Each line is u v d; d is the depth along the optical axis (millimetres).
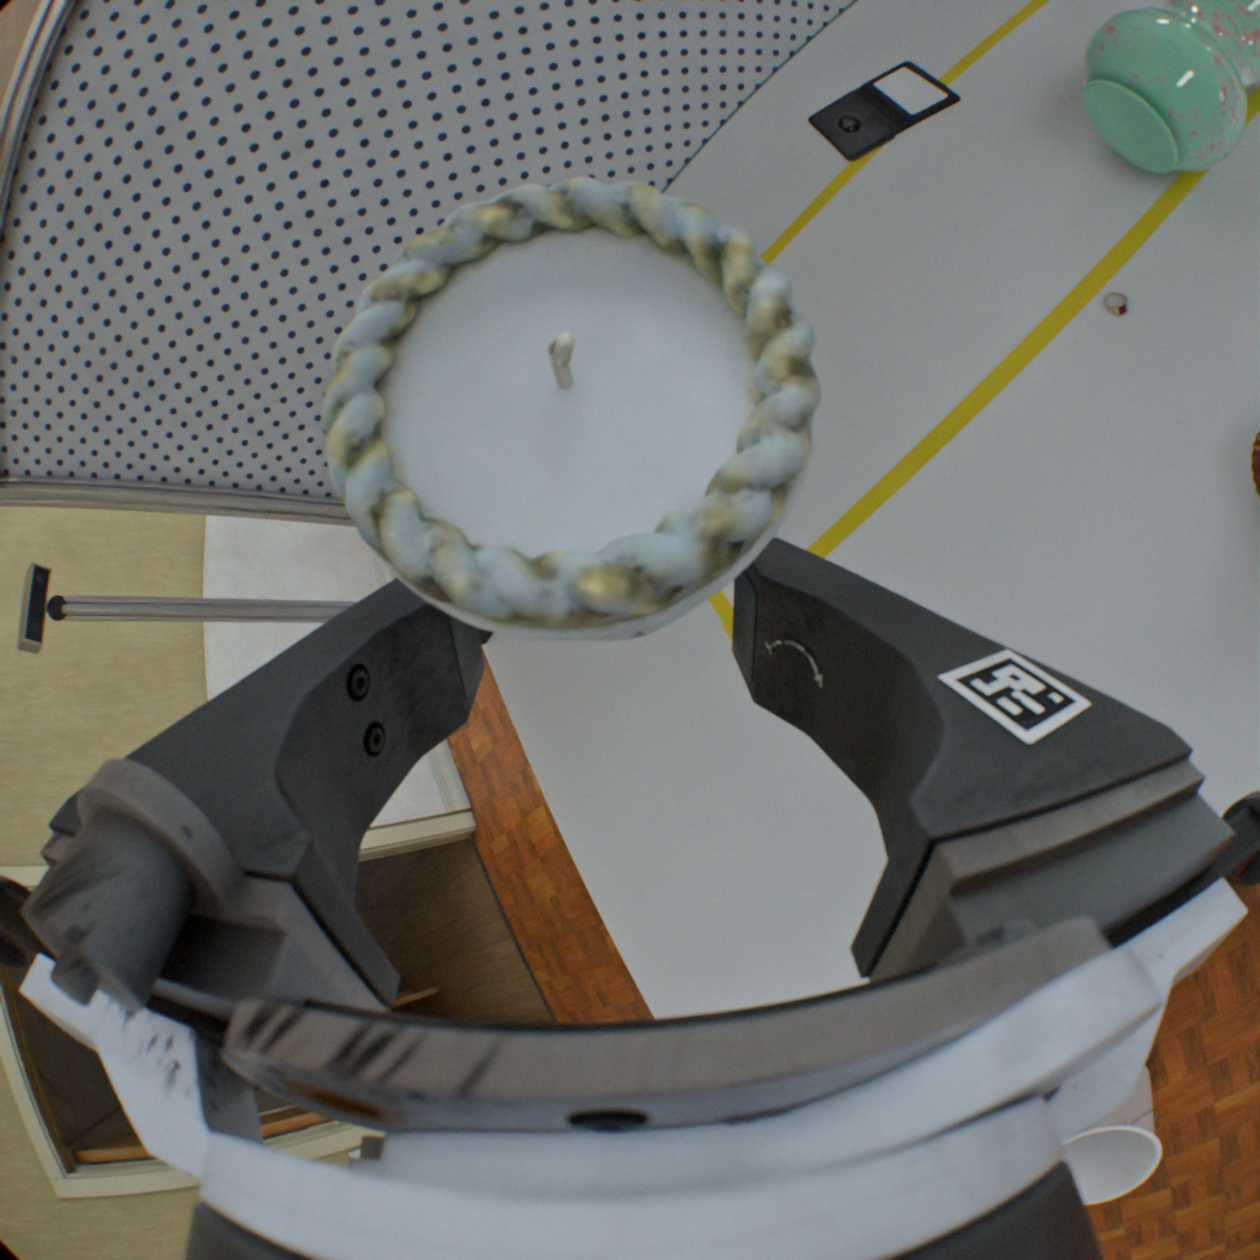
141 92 161
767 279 53
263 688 64
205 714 58
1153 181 193
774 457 52
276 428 578
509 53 326
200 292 380
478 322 61
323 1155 943
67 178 173
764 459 52
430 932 2599
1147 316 234
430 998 2718
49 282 239
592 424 61
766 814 468
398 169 394
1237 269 165
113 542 1666
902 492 388
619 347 61
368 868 3231
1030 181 273
